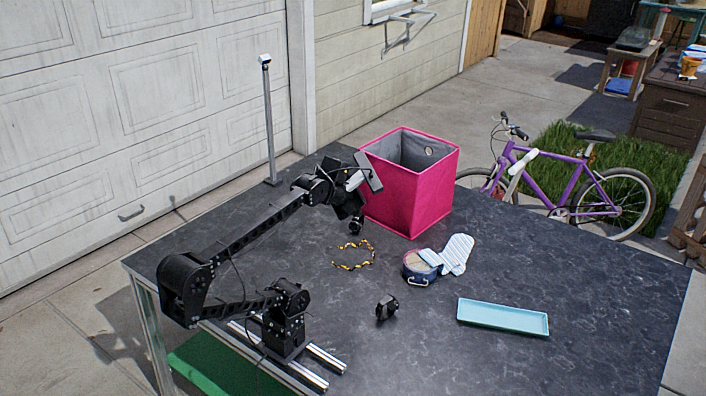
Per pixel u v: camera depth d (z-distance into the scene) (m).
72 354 2.362
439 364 1.421
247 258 1.784
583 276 1.745
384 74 4.527
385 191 1.880
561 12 7.564
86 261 2.911
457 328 1.534
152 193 3.170
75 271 2.838
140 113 2.919
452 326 1.540
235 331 1.493
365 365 1.412
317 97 3.891
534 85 5.476
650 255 1.850
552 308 1.613
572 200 2.998
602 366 1.428
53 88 2.496
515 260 1.808
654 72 4.185
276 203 1.220
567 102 5.093
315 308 1.590
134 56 2.776
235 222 1.961
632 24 6.548
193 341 2.144
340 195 1.373
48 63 2.443
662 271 1.777
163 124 3.066
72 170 2.713
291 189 1.279
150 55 2.849
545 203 2.986
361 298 1.631
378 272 1.738
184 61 3.035
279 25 3.540
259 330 1.509
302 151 4.029
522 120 4.700
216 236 1.884
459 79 5.579
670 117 4.104
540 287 1.694
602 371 1.414
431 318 1.566
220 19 3.139
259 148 3.798
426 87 5.235
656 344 1.500
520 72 5.820
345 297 1.633
